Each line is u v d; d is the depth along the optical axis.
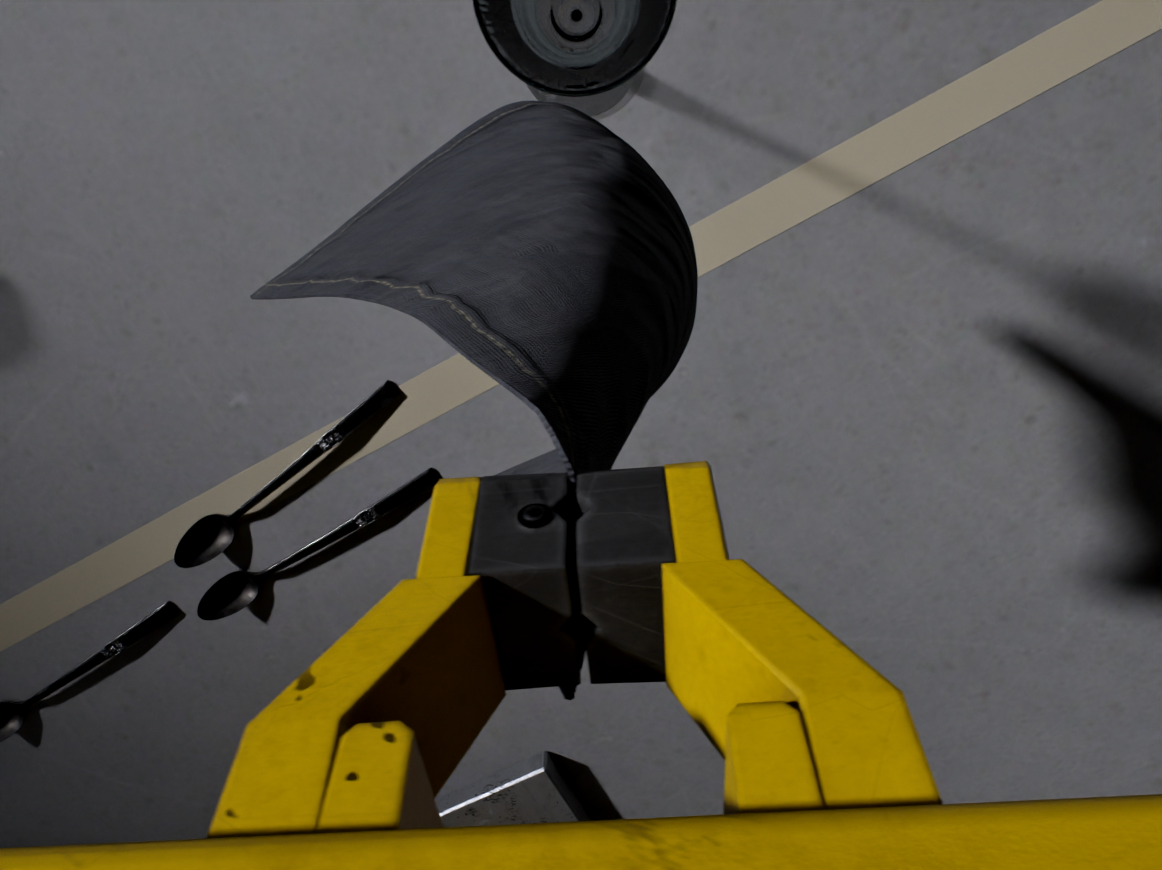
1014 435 0.493
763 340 0.476
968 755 0.567
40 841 0.597
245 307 0.472
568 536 0.095
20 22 0.425
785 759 0.064
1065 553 0.517
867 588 0.526
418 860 0.053
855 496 0.506
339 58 0.430
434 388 0.486
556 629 0.089
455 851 0.053
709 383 0.484
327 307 0.471
